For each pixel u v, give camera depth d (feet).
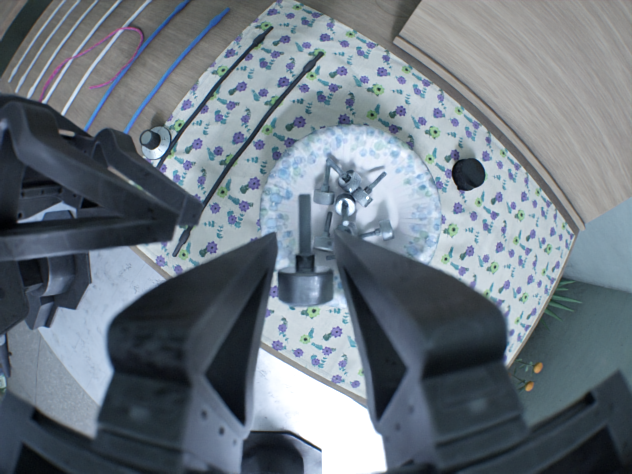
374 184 0.920
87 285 1.277
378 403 0.224
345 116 1.043
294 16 1.006
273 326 1.066
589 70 0.597
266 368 1.390
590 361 1.978
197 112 0.994
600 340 1.992
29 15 1.691
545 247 1.129
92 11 0.914
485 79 0.936
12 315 0.283
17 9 0.894
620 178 0.780
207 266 0.232
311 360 1.082
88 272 1.278
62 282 1.157
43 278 1.024
